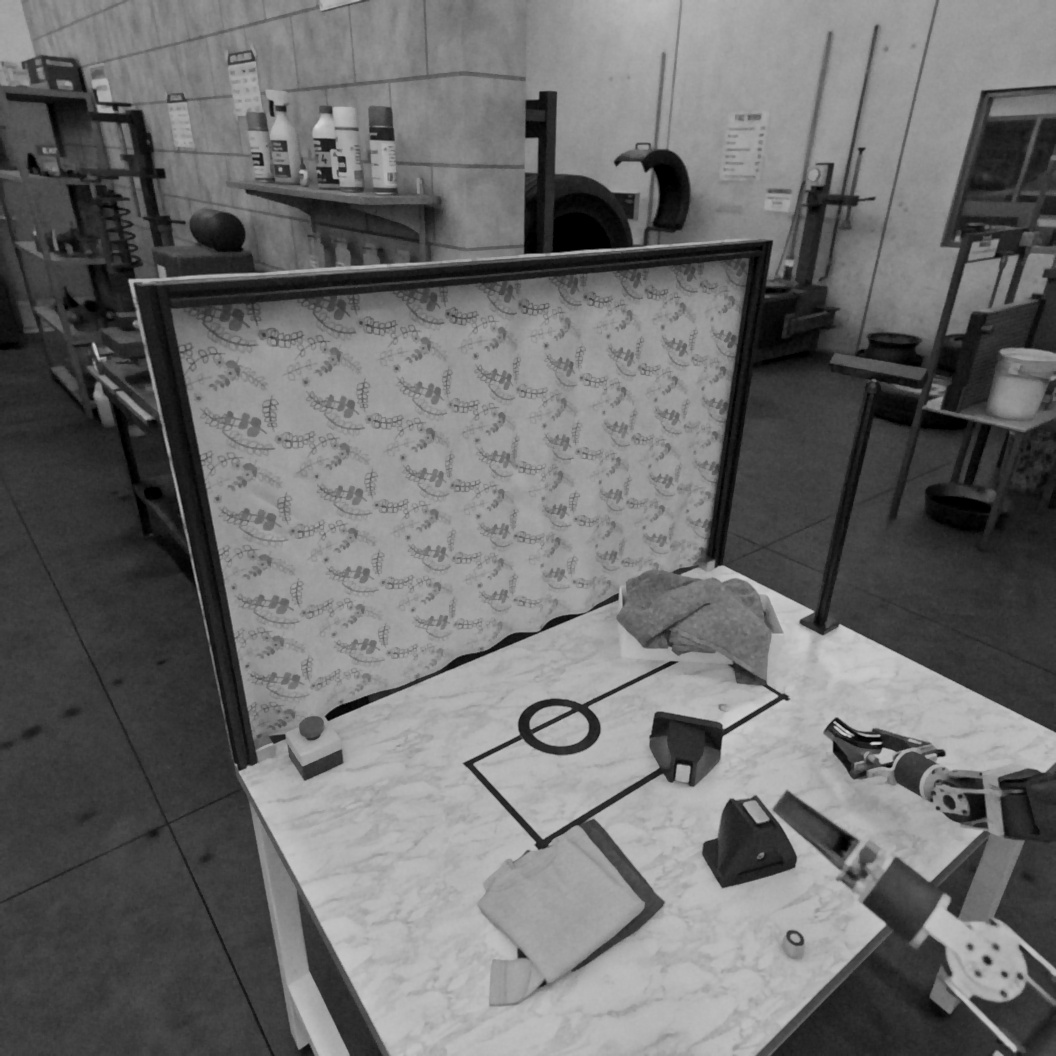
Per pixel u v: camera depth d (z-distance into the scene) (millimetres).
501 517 1446
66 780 2212
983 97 5923
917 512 3988
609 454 1559
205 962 1728
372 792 1200
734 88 7412
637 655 1526
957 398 3527
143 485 3462
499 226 2111
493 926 998
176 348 947
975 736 1347
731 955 970
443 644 1471
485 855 1096
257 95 2822
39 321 5765
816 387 6168
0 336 6668
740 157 7542
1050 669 2775
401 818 1155
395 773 1237
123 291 4162
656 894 1021
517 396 1374
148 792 2172
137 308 949
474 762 1262
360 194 2051
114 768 2254
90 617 2971
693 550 1867
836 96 6693
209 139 3314
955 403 3539
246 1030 1599
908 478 4415
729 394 1714
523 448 1431
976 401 3673
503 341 1296
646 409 1584
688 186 7701
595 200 2565
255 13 2664
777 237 7454
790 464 4593
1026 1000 1694
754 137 7375
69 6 4385
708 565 1854
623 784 1224
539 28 9177
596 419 1498
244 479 1111
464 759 1268
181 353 991
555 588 1628
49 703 2513
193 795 2162
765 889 1056
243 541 1148
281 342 1062
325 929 992
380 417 1208
